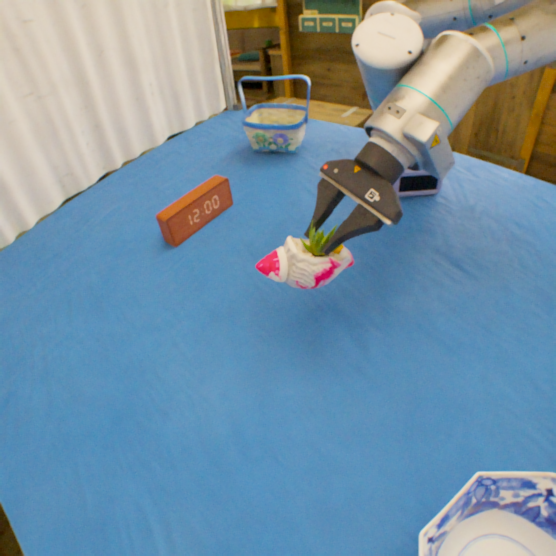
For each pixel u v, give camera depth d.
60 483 0.395
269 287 0.641
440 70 0.373
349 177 0.452
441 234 0.709
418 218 0.753
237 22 4.620
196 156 1.073
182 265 0.703
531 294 0.569
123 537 0.348
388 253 0.679
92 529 0.354
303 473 0.405
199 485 0.399
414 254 0.671
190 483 0.401
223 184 0.790
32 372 0.532
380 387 0.482
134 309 0.627
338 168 0.467
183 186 0.939
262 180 0.919
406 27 0.392
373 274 0.642
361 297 0.606
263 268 0.472
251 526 0.359
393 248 0.688
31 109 0.777
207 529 0.357
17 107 0.744
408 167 0.469
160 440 0.446
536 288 0.578
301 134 0.986
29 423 0.461
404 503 0.362
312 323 0.575
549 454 0.371
